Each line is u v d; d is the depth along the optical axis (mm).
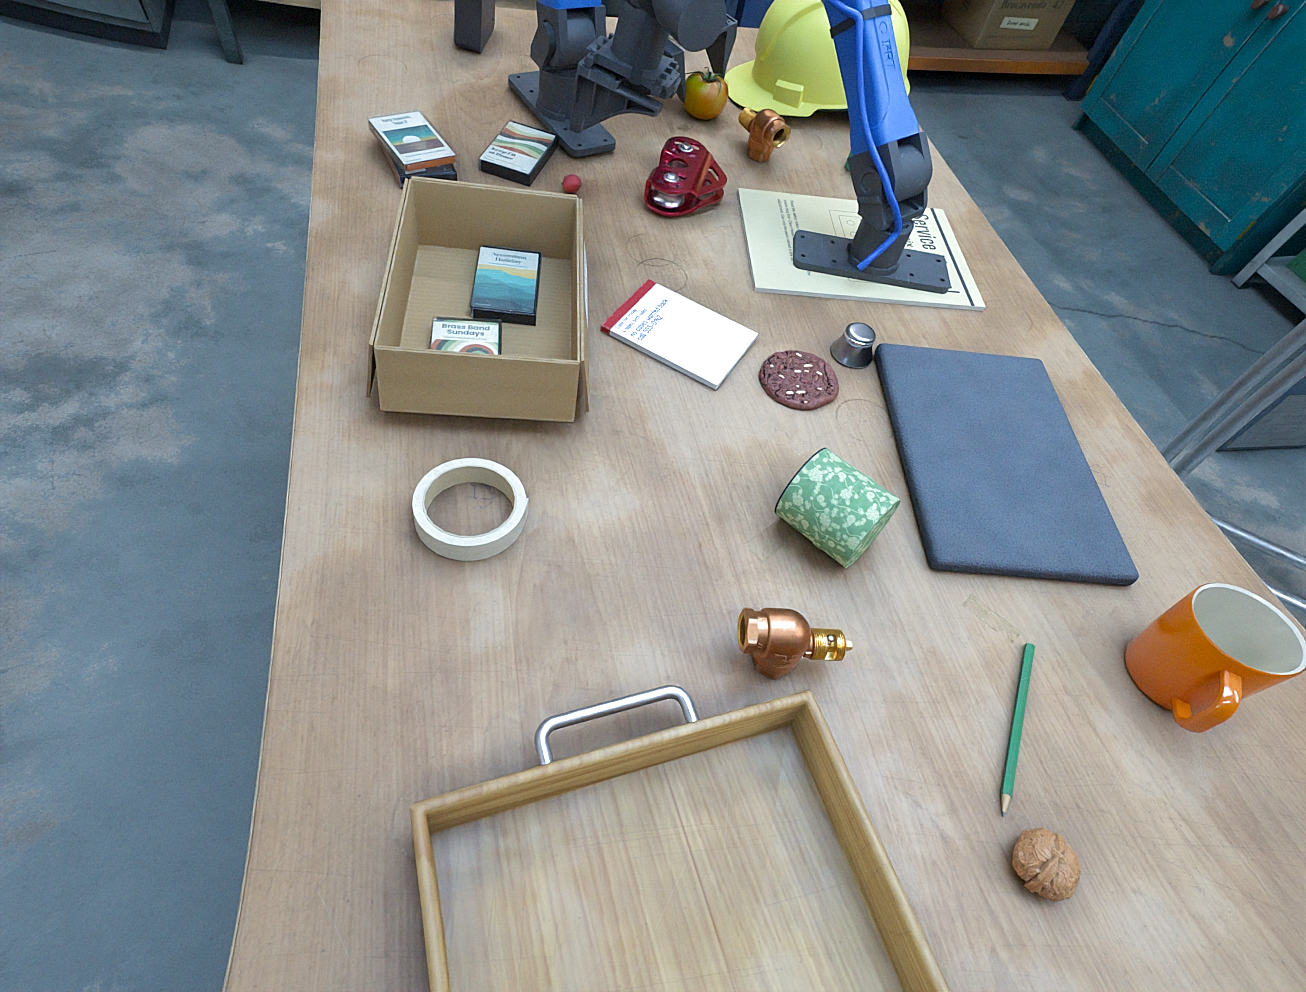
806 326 963
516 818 562
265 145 2342
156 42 2522
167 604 1459
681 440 817
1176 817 653
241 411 1746
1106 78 3042
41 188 2071
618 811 576
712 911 546
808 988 529
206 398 1754
